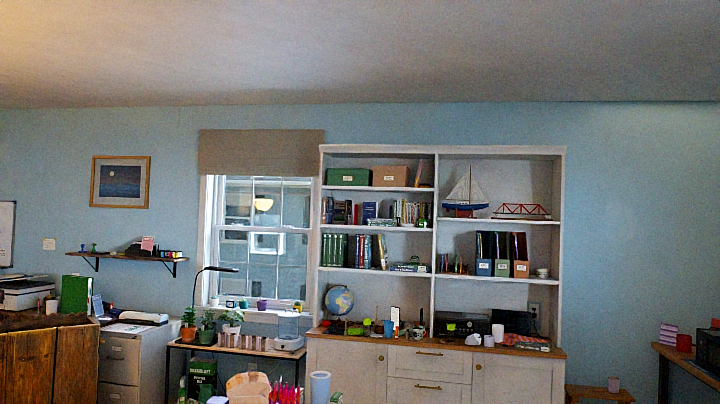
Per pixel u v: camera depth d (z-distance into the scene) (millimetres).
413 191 3279
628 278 3184
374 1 1882
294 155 3632
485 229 3357
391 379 3025
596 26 2030
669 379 3108
